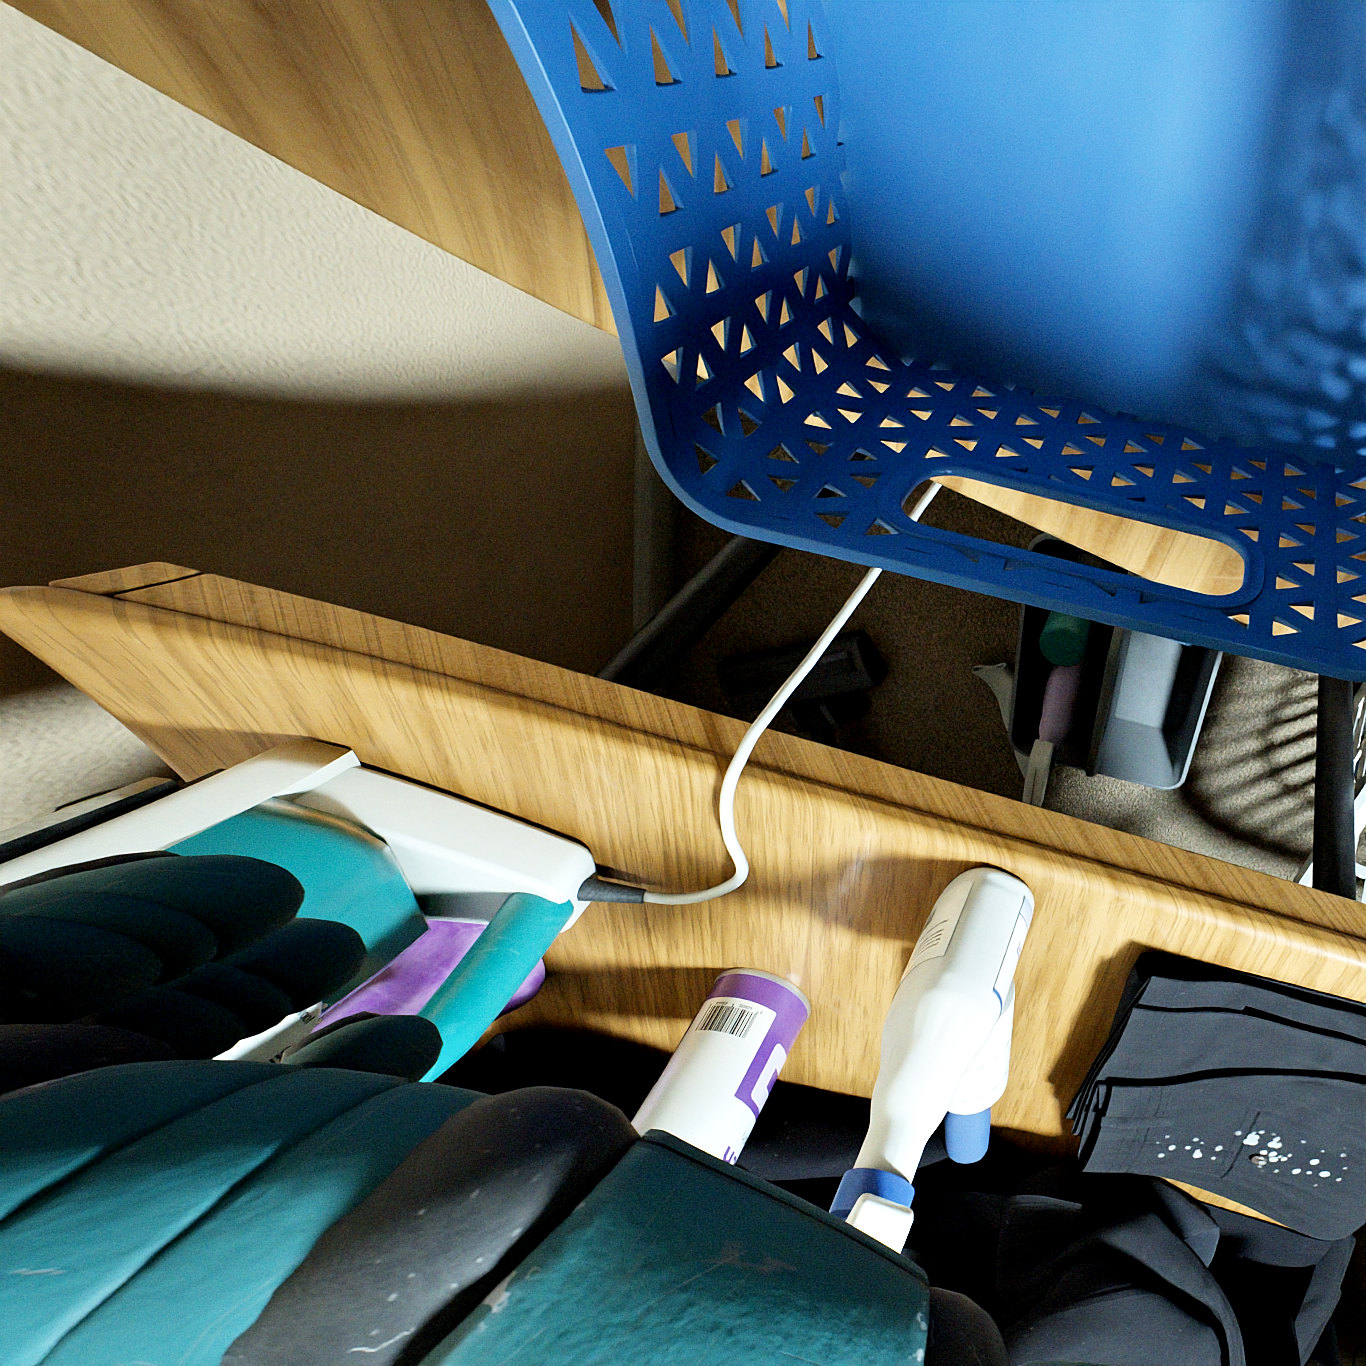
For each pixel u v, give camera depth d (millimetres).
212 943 128
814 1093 725
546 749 499
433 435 816
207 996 138
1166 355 299
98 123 631
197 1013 137
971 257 287
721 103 219
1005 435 288
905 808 521
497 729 493
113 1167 85
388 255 743
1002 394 305
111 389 655
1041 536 1082
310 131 305
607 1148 94
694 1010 663
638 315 205
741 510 237
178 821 473
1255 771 1442
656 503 1186
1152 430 308
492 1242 85
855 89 263
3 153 613
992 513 1201
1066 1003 603
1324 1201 657
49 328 634
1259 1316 768
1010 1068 666
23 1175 84
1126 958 564
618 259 196
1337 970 547
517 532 956
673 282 215
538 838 534
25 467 646
